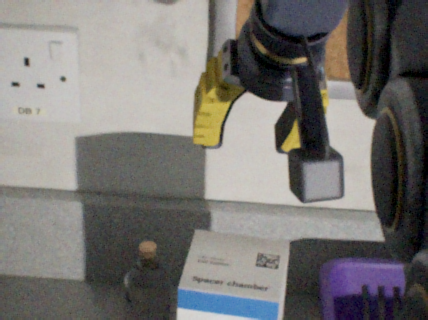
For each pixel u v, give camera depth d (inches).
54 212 38.93
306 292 40.19
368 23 12.33
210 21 35.51
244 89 24.53
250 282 29.66
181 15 35.45
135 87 36.94
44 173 39.01
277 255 30.77
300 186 20.99
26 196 38.80
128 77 36.76
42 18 35.80
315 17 21.57
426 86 10.84
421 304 9.67
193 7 35.27
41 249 39.83
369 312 37.98
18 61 36.24
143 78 36.74
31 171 39.00
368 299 37.80
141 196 39.11
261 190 38.87
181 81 36.72
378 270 37.32
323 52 23.72
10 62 36.27
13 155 38.67
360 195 38.74
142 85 36.89
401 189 10.72
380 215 11.35
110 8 35.47
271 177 38.55
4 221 39.26
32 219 39.14
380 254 39.08
